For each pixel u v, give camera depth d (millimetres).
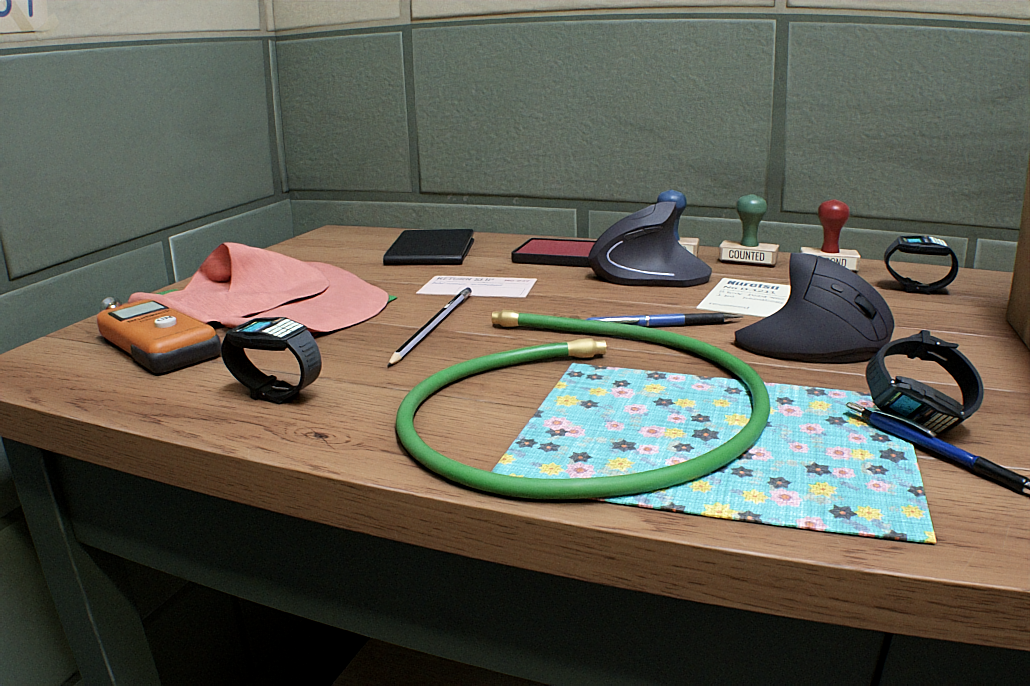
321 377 563
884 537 347
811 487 392
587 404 500
